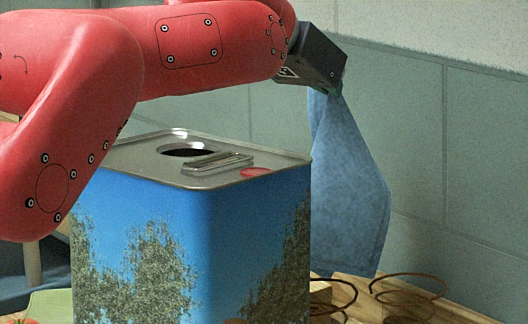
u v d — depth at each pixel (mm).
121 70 976
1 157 897
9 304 1722
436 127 1531
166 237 1264
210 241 1242
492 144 1458
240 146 1410
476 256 1515
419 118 1554
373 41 1598
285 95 1776
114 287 1335
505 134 1438
